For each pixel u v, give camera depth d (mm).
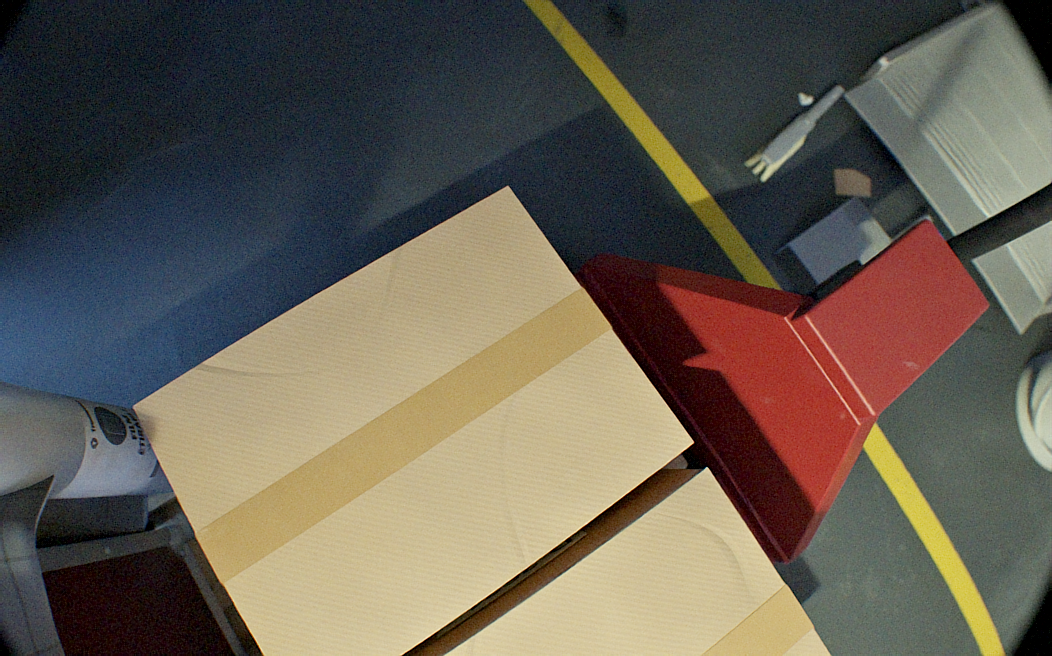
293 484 420
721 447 720
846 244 979
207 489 413
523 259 485
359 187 930
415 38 1023
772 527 705
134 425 468
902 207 1020
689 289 586
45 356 809
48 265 848
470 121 982
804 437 530
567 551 479
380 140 957
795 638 418
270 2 1024
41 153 901
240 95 961
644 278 662
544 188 959
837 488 566
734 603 423
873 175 1033
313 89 975
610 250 938
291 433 430
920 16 1189
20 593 291
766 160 949
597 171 976
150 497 641
